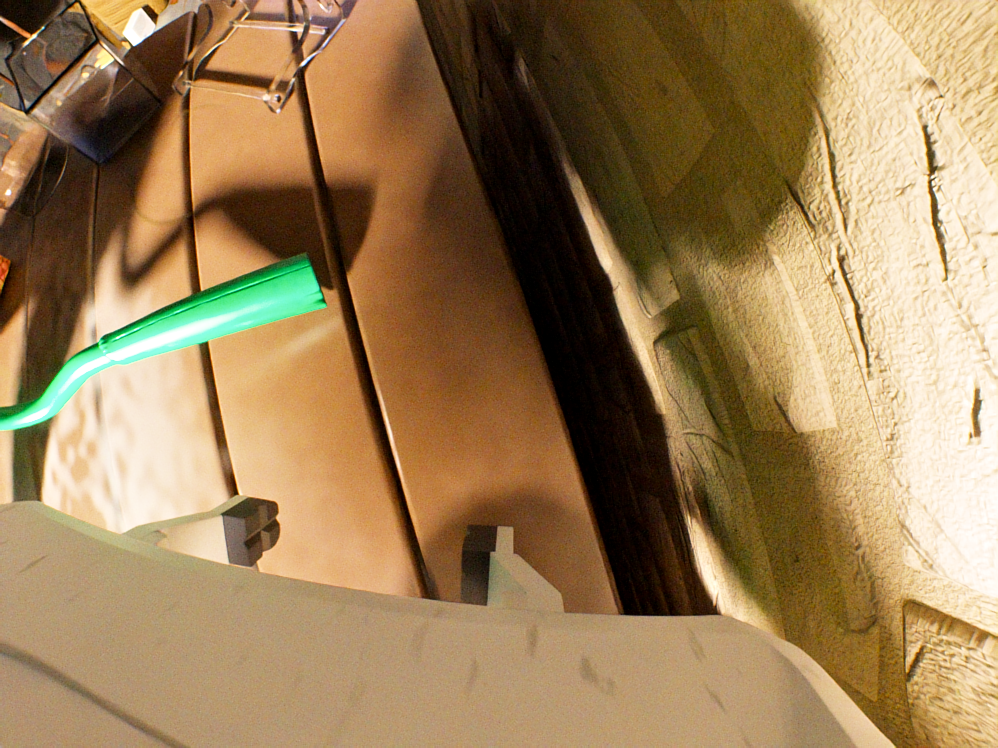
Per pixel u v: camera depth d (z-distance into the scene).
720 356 0.156
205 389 0.204
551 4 0.186
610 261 0.238
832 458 0.107
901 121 0.054
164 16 1.028
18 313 0.223
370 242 0.207
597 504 0.522
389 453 0.202
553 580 0.181
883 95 0.055
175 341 0.161
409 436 0.193
